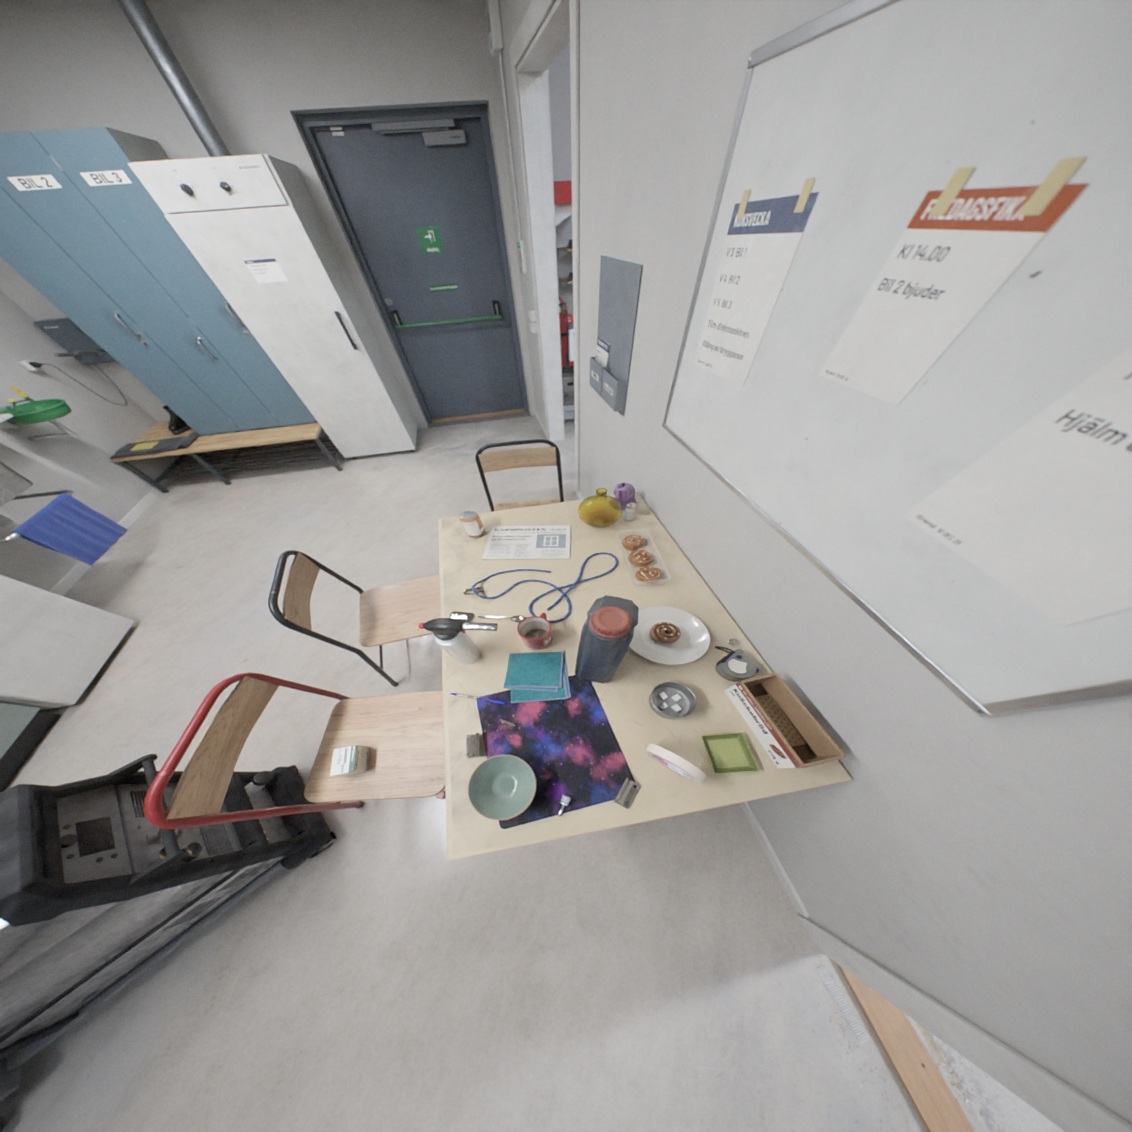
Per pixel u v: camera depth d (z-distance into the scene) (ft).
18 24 5.038
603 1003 3.056
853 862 2.478
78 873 2.148
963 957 1.852
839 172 1.439
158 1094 2.854
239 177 5.485
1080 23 0.863
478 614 3.330
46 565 6.848
